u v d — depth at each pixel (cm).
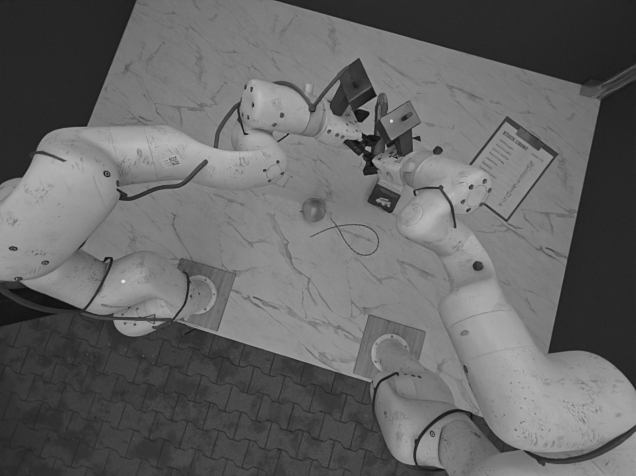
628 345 65.2
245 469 155.3
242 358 160.9
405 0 82.6
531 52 87.0
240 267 87.1
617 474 25.9
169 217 88.5
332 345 84.9
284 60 93.8
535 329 85.4
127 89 92.7
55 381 159.5
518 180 89.5
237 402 158.5
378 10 88.2
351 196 89.3
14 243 29.5
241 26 94.9
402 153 50.5
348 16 93.5
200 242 87.8
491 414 26.6
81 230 32.6
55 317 162.9
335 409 158.3
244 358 160.9
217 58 93.8
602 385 24.8
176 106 92.1
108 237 87.9
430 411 45.0
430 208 39.7
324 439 156.7
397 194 85.2
